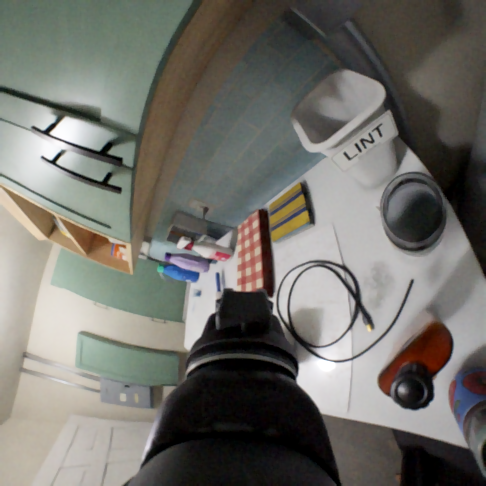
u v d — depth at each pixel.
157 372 1.160
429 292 0.132
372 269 0.252
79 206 0.315
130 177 0.231
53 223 0.681
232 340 0.068
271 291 0.468
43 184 0.229
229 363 0.058
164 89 0.161
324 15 0.113
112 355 0.994
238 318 0.079
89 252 0.819
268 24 0.205
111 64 0.086
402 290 0.182
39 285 0.852
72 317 1.014
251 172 0.637
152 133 0.231
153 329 1.558
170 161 0.594
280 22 0.195
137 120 0.152
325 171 0.444
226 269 0.769
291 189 0.521
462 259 0.092
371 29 0.138
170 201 0.806
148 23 0.060
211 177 0.666
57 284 0.862
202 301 0.884
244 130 0.485
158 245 1.314
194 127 0.477
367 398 0.119
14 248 0.494
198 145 0.536
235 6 0.112
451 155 0.328
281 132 0.482
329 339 0.262
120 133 0.163
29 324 0.556
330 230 0.372
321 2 0.092
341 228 0.349
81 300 1.189
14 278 0.471
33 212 0.437
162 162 0.559
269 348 0.067
